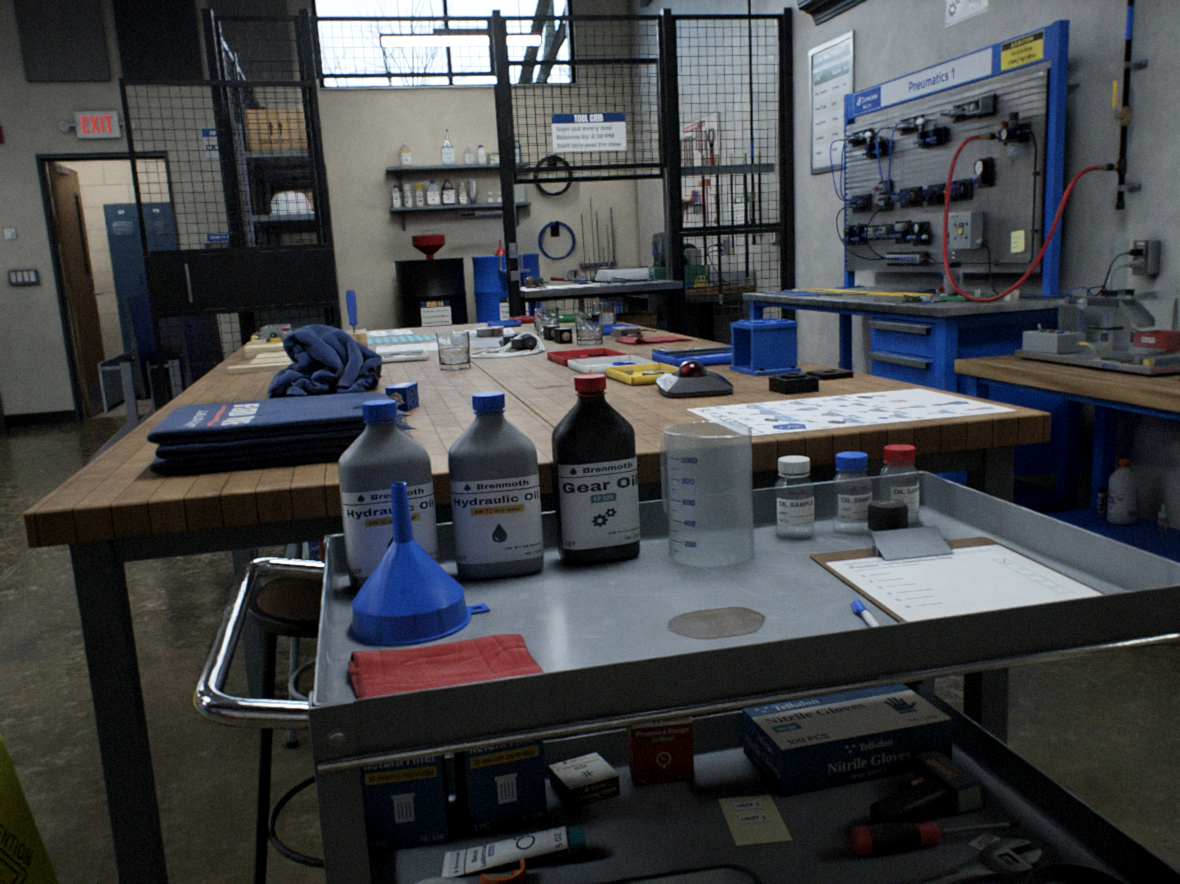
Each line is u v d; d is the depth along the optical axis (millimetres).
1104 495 3473
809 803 1265
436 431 1650
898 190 4593
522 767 1236
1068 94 3728
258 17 5260
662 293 5973
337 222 8759
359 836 786
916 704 1371
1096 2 3556
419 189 8766
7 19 7971
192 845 2143
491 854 1167
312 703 773
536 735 798
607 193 9230
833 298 4350
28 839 1505
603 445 1211
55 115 8153
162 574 4081
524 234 9128
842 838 1188
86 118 8164
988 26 4141
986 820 1210
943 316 3466
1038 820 1205
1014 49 3753
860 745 1296
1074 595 1042
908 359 3713
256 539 1333
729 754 1396
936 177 4292
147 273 5162
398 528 1044
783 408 1687
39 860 1519
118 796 1346
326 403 1625
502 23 5529
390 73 5446
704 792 1303
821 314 5846
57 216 8422
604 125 5739
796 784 1282
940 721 1322
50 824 2260
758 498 1359
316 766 769
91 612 1298
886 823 1165
